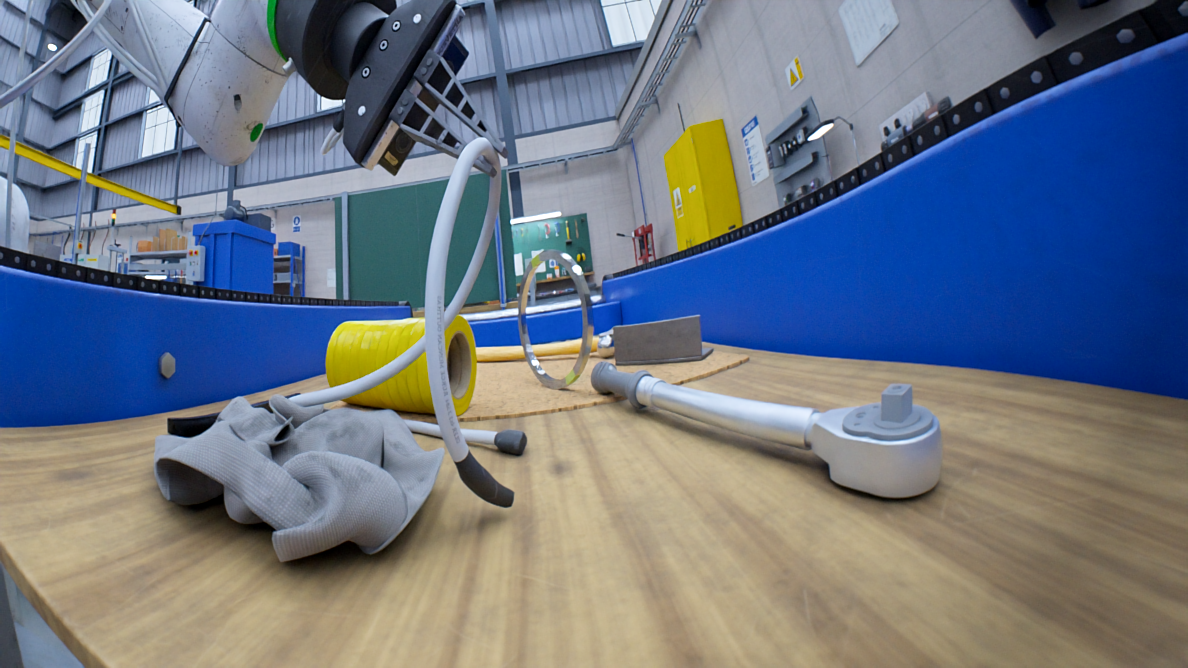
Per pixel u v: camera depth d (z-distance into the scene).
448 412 0.141
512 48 7.660
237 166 9.546
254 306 0.517
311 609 0.097
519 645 0.071
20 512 0.103
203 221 9.303
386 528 0.126
